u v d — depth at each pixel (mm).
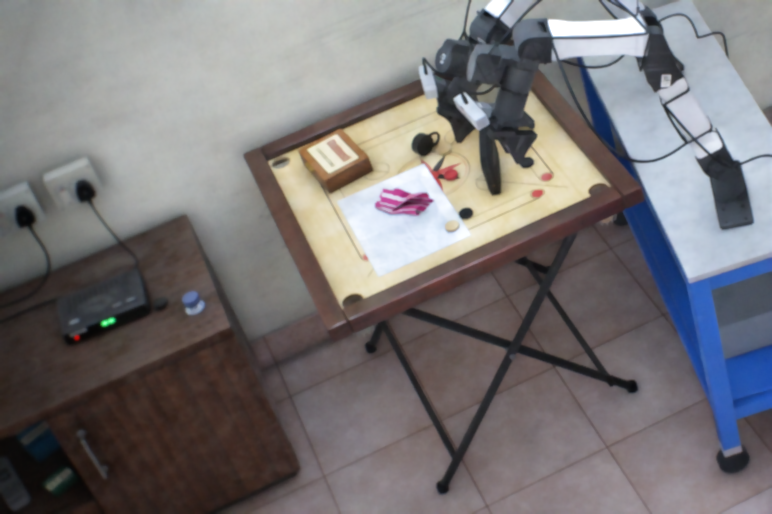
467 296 3832
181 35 3197
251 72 3315
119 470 3173
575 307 3716
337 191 3221
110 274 3310
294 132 3399
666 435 3333
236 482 3331
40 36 3068
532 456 3368
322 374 3720
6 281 3346
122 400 3076
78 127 3214
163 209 3413
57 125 3191
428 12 3420
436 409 3544
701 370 3180
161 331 3121
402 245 3032
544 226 2955
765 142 3083
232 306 3643
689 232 2916
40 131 3182
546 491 3281
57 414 3031
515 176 3131
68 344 3141
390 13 3380
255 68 3314
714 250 2860
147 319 3162
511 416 3476
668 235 2922
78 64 3135
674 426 3349
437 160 3233
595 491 3252
